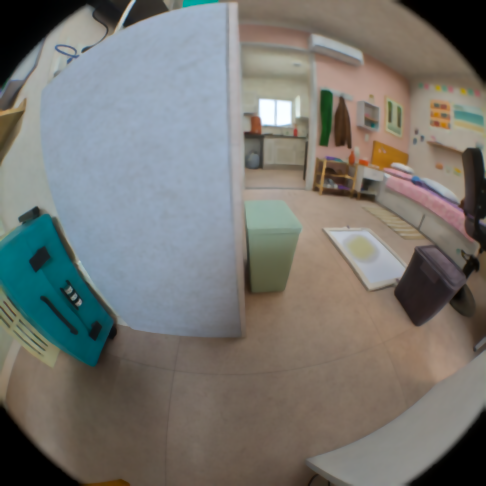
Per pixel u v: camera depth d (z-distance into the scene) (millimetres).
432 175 1292
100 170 207
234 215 278
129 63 105
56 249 252
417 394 196
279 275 660
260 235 542
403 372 302
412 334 417
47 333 175
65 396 179
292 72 2274
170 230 287
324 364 429
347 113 1418
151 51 101
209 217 277
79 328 292
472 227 311
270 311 639
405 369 308
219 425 280
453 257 723
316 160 1919
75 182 207
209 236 298
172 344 507
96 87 112
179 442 213
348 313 590
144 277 355
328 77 1219
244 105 3041
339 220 1354
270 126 3666
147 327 507
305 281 770
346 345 473
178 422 272
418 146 1387
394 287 664
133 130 180
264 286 697
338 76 1181
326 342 499
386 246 960
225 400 352
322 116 1500
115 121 164
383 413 209
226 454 197
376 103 1314
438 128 823
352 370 386
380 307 582
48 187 207
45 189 207
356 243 1025
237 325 483
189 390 371
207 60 130
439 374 197
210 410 321
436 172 1193
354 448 125
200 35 97
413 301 481
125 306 432
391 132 1533
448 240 790
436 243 958
